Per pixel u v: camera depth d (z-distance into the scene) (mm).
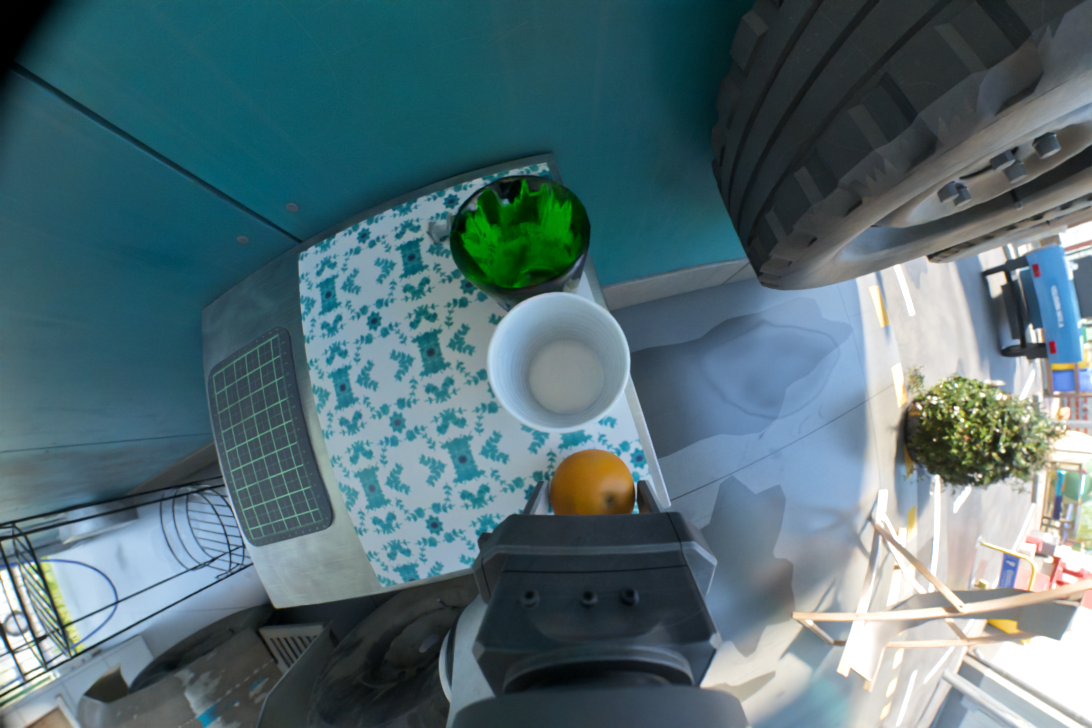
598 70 151
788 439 949
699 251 597
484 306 211
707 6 103
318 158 127
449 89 131
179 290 122
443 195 206
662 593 77
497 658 56
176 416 267
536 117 182
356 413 192
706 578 103
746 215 214
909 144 69
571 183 283
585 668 51
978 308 1339
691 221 449
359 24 62
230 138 69
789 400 953
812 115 96
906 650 1141
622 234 437
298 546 178
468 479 206
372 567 189
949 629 1274
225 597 568
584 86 164
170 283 109
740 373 921
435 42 94
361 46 75
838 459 991
